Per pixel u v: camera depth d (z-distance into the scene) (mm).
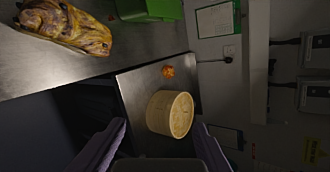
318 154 926
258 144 1121
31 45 365
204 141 112
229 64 1035
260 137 1094
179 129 707
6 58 330
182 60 1036
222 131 1245
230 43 984
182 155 1103
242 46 951
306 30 754
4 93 328
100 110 936
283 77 888
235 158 1280
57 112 1069
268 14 749
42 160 998
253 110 952
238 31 927
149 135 739
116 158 919
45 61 389
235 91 1078
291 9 768
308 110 780
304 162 986
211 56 1085
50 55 398
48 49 394
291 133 970
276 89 930
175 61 953
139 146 679
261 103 911
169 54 909
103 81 685
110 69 556
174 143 999
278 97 940
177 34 992
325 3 698
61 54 420
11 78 337
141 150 690
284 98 923
